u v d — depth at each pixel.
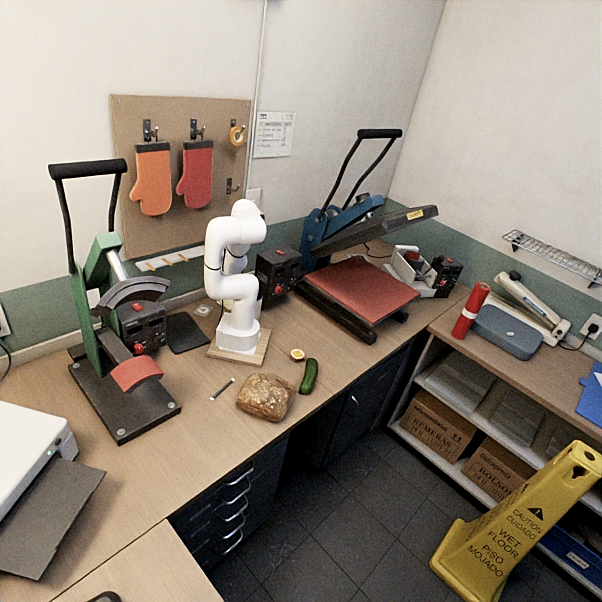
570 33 1.472
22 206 0.941
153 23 0.940
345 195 1.965
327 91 1.496
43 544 0.715
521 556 1.421
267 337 1.442
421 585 1.635
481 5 1.644
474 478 1.969
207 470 0.995
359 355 1.484
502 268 1.966
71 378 1.138
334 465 2.039
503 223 1.891
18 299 1.050
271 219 1.654
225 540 1.396
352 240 1.364
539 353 1.733
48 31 0.801
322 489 1.915
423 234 2.212
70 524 0.745
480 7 1.649
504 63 1.660
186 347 1.331
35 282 1.061
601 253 1.646
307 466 1.958
